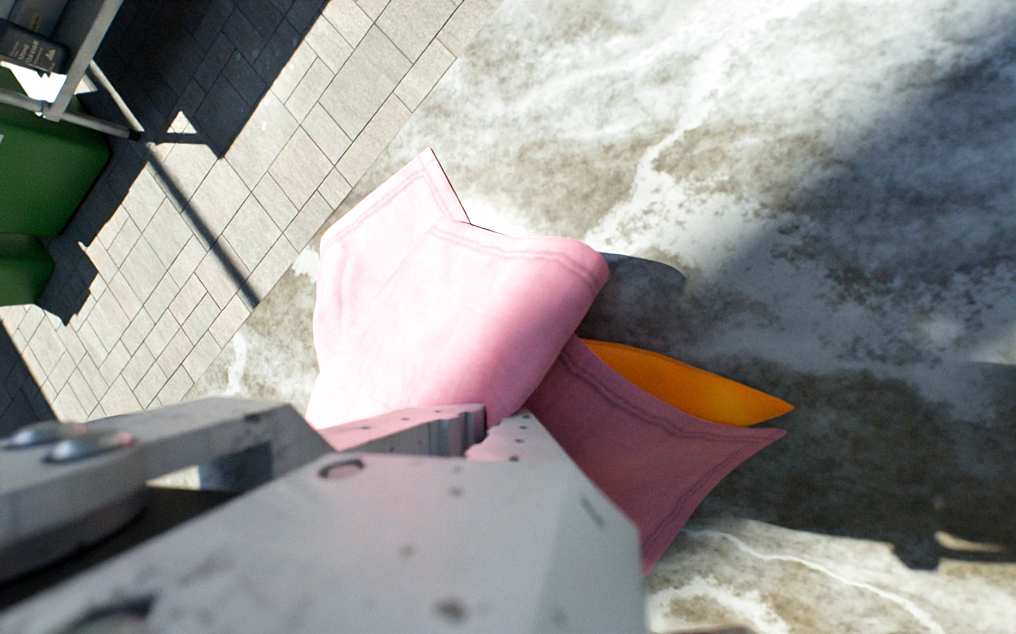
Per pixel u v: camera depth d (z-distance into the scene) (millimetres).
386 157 186
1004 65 122
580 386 115
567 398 117
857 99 133
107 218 1625
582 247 111
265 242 1387
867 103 132
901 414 133
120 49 1560
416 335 152
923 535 133
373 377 155
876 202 133
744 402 117
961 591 130
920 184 129
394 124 1218
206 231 1467
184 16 1454
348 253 191
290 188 1345
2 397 1901
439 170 178
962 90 125
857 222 134
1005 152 123
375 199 188
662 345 154
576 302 104
